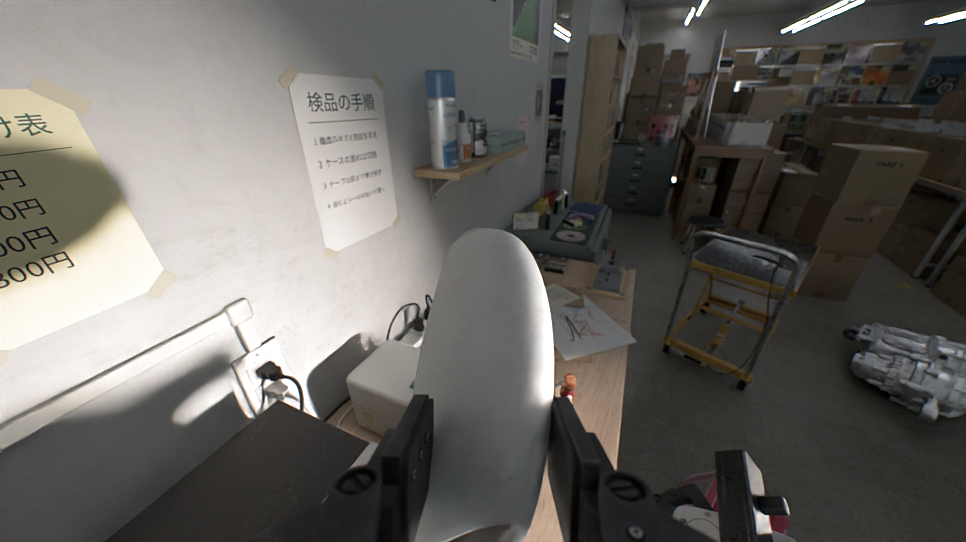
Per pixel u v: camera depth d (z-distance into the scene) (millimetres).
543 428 110
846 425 1605
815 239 2449
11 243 298
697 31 6578
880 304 2511
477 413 116
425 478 112
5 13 275
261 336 531
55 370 336
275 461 399
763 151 2997
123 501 407
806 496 1325
